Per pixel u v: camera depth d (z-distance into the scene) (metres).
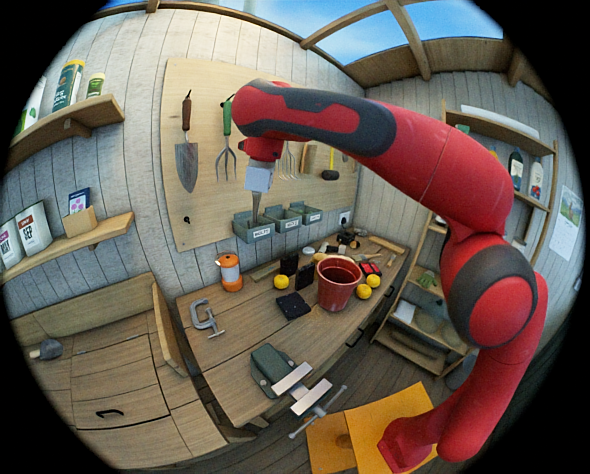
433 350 0.862
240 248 0.742
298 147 0.746
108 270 0.363
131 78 0.215
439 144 0.110
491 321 0.057
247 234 0.575
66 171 0.177
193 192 0.513
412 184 0.151
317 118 0.153
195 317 0.496
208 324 0.477
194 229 0.558
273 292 0.675
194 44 0.278
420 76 0.604
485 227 0.102
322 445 0.485
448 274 0.132
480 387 0.070
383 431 0.239
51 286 0.165
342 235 1.104
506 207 0.075
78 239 0.198
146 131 0.338
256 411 0.261
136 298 0.443
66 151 0.154
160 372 0.292
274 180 0.726
